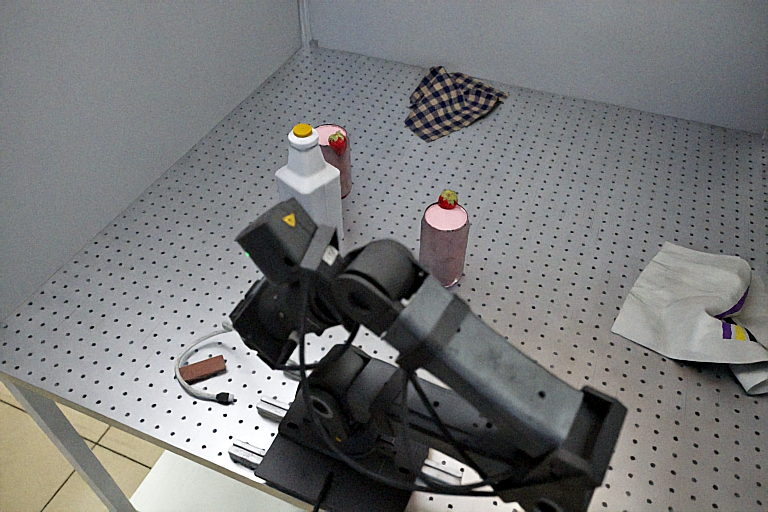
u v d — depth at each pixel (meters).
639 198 1.147
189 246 1.056
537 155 1.245
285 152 1.253
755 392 0.844
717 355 0.854
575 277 1.003
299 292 0.576
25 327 0.931
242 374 0.870
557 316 0.945
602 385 0.857
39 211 0.946
